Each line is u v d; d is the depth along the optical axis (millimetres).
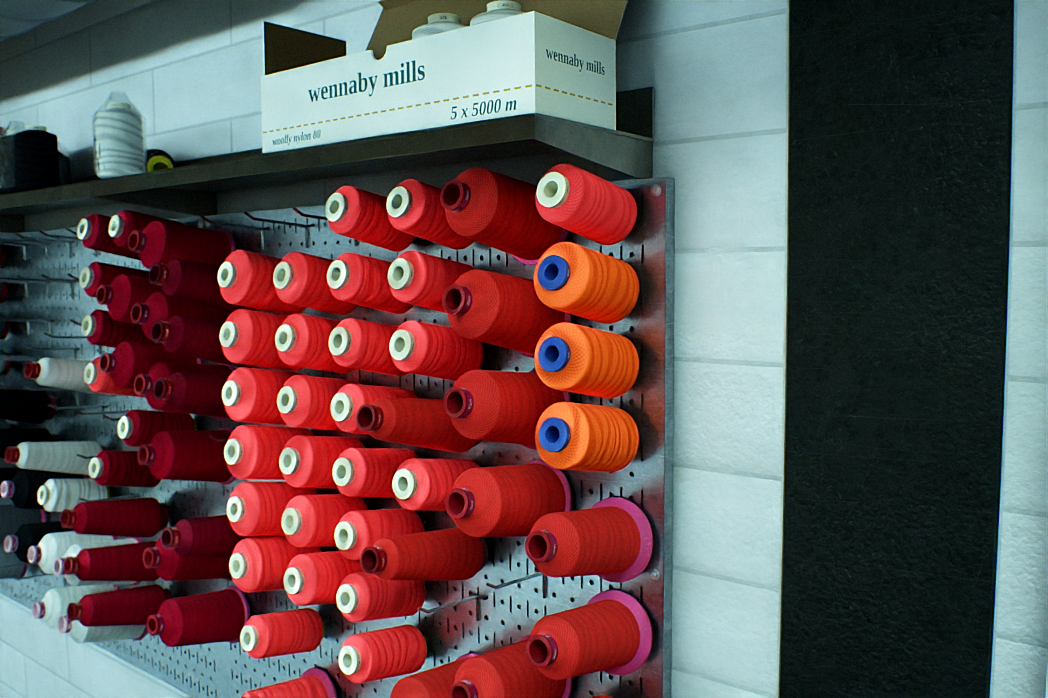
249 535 1171
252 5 1316
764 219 851
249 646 1183
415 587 1108
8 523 1766
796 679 862
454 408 902
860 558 815
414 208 949
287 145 975
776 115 837
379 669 1065
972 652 760
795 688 863
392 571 949
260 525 1162
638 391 927
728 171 870
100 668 1779
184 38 1433
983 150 728
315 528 1104
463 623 1136
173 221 1392
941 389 762
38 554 1543
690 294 905
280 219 1275
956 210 744
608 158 855
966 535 757
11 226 1822
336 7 1203
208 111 1404
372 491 1054
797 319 837
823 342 823
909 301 773
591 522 869
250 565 1166
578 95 814
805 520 846
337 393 1041
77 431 1715
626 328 931
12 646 2060
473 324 888
